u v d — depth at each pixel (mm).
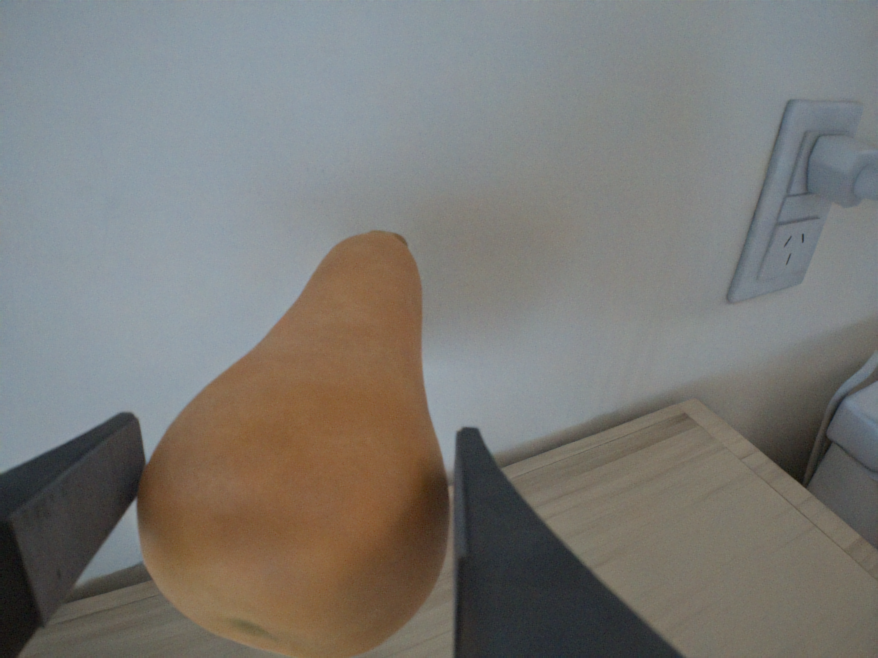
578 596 72
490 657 62
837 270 409
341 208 209
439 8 188
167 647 217
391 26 184
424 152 213
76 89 152
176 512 105
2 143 149
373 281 158
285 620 105
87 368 195
